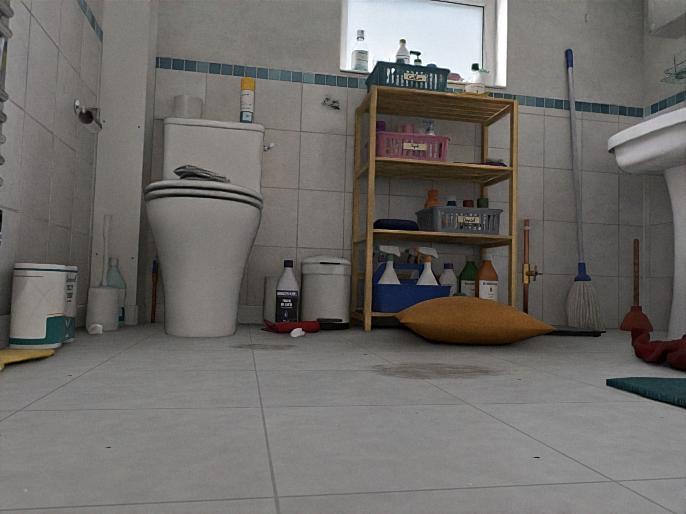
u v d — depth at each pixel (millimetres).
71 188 1658
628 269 2515
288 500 398
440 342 1618
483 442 565
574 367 1157
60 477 431
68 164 1622
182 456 492
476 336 1493
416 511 385
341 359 1177
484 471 475
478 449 540
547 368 1130
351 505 393
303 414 665
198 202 1476
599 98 2536
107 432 562
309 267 1980
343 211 2262
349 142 2281
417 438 573
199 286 1555
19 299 1188
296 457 498
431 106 2198
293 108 2241
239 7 2224
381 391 827
